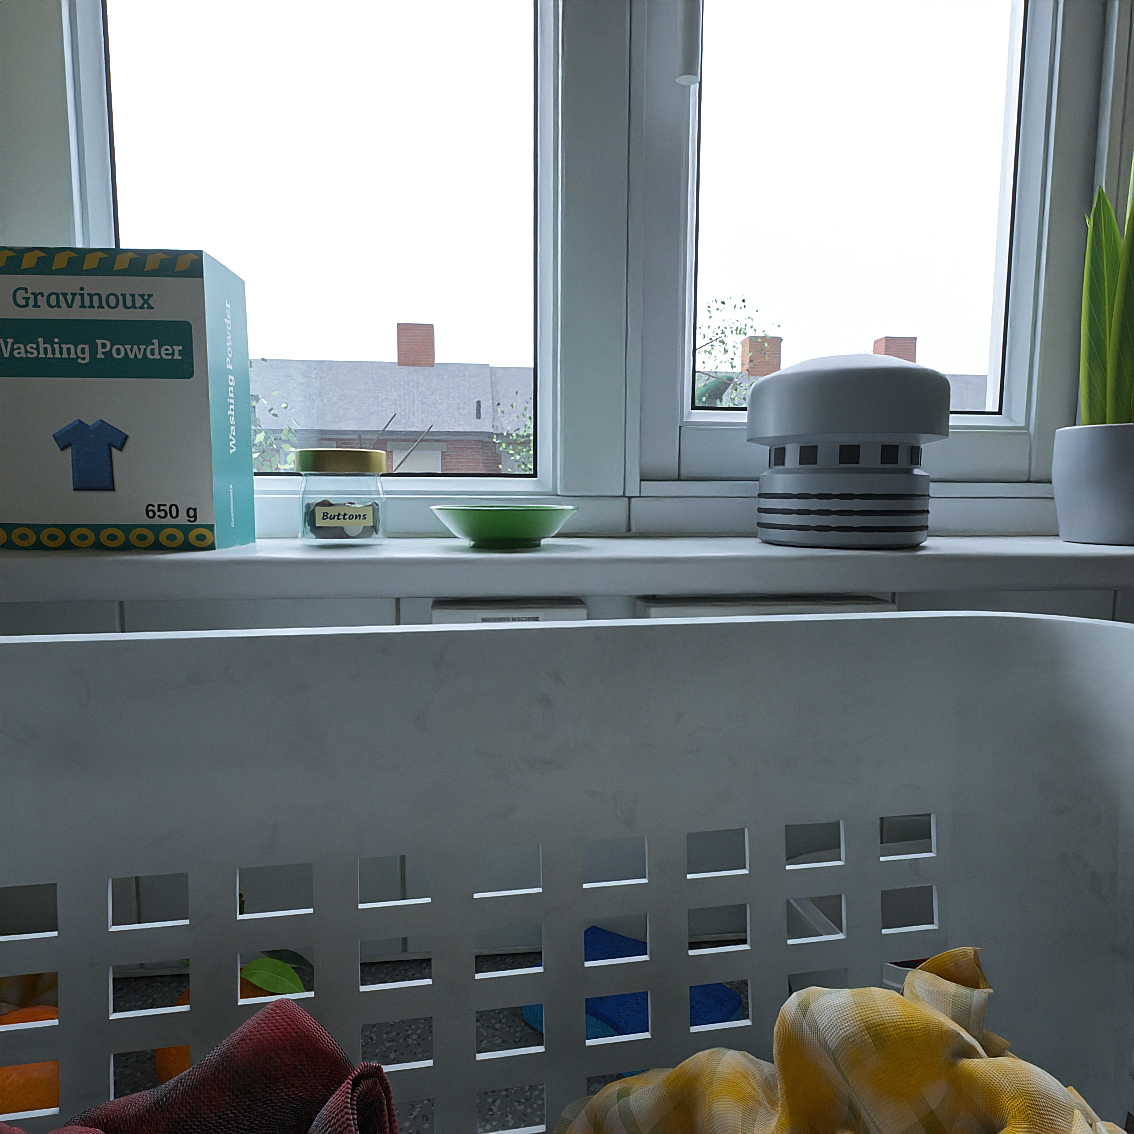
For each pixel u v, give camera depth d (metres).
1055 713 0.312
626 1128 0.208
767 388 0.490
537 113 0.574
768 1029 0.306
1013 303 0.641
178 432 0.437
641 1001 0.388
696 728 0.302
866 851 0.314
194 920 0.268
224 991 0.270
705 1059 0.213
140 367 0.432
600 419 0.579
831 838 0.486
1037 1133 0.157
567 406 0.575
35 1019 0.326
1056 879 0.307
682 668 0.301
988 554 0.455
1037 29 0.615
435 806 0.284
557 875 0.291
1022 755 0.317
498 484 0.593
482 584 0.422
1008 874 0.316
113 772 0.264
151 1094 0.190
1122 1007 0.283
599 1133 0.215
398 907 0.281
